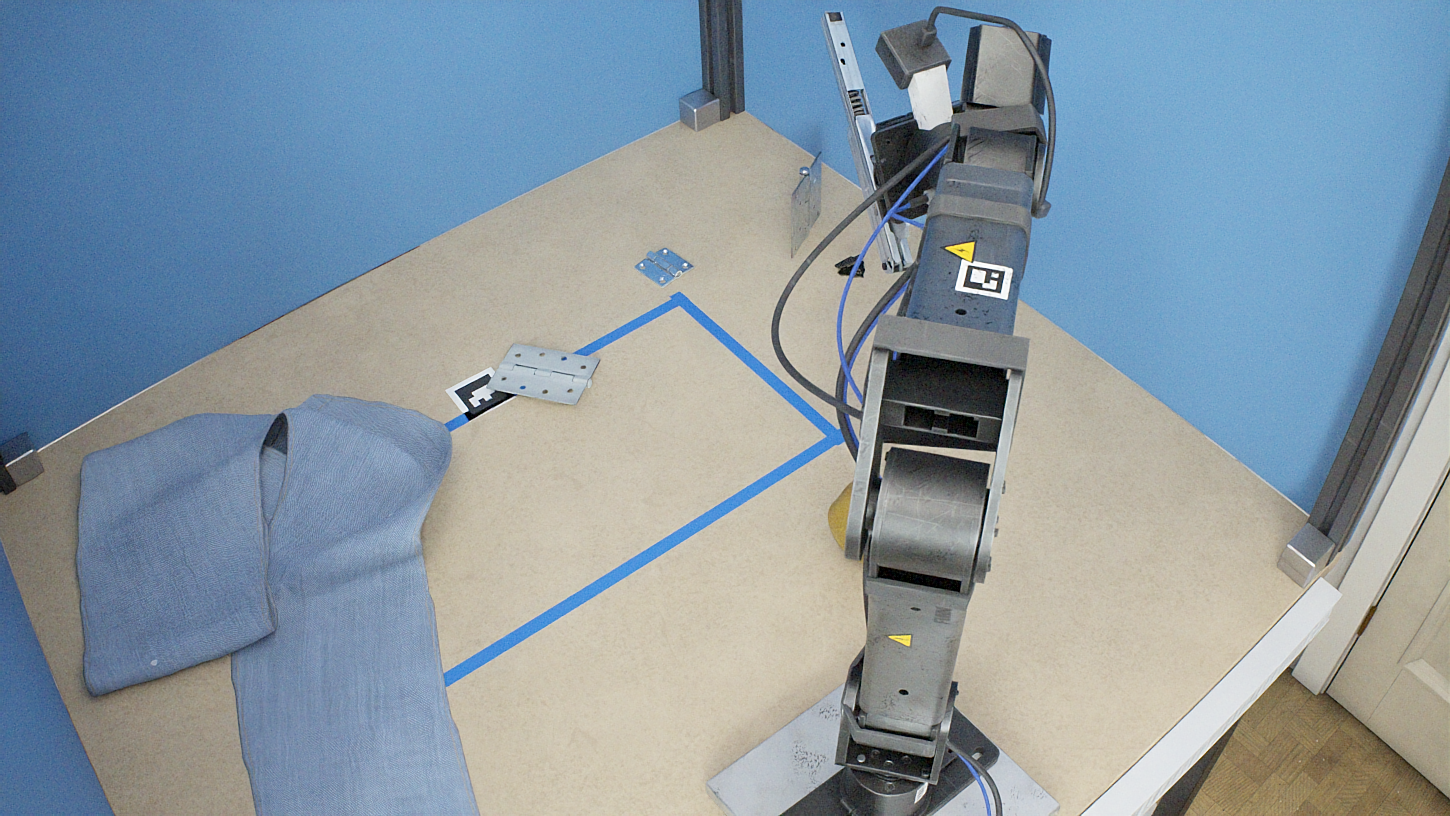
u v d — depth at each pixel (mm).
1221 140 1057
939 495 665
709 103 1624
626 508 1215
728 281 1435
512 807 1000
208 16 1157
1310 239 1022
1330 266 1016
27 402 1251
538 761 1030
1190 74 1050
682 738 1041
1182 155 1104
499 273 1461
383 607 1139
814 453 1254
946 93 945
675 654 1100
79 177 1157
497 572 1167
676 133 1641
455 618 1132
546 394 1308
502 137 1491
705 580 1153
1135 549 1154
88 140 1142
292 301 1425
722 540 1184
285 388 1345
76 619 1133
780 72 1563
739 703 1063
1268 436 1172
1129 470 1221
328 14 1246
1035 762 1009
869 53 1405
